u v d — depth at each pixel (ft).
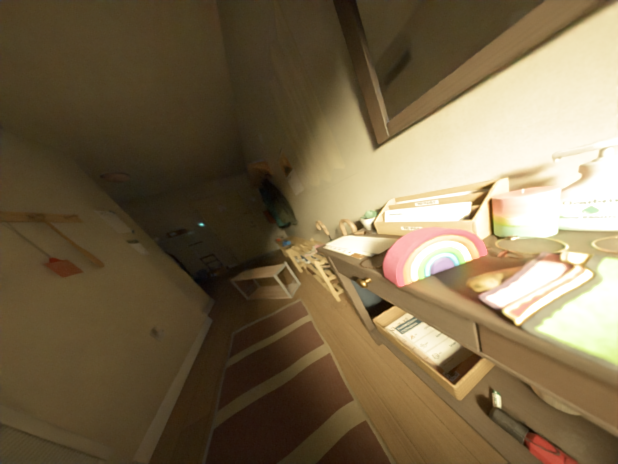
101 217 4.119
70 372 1.949
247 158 7.782
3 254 2.055
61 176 3.831
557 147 0.809
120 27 2.450
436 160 1.277
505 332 0.486
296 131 2.738
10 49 2.317
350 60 1.379
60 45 2.435
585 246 0.672
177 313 3.997
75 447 1.590
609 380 0.345
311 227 5.415
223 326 4.531
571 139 0.766
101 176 5.950
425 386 1.916
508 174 1.000
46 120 3.435
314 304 4.186
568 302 0.443
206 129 5.332
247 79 3.127
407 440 1.569
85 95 3.204
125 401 2.217
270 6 1.734
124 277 3.334
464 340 0.747
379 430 1.690
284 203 6.175
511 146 0.927
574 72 0.677
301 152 3.014
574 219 0.765
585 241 0.699
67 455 1.535
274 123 3.253
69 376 1.924
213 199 10.479
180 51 2.991
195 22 2.665
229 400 2.464
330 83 1.668
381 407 1.858
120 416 2.090
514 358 0.578
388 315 2.377
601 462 0.989
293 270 7.092
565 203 0.763
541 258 0.670
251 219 11.562
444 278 0.752
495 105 0.891
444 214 1.132
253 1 1.888
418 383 1.963
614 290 0.443
